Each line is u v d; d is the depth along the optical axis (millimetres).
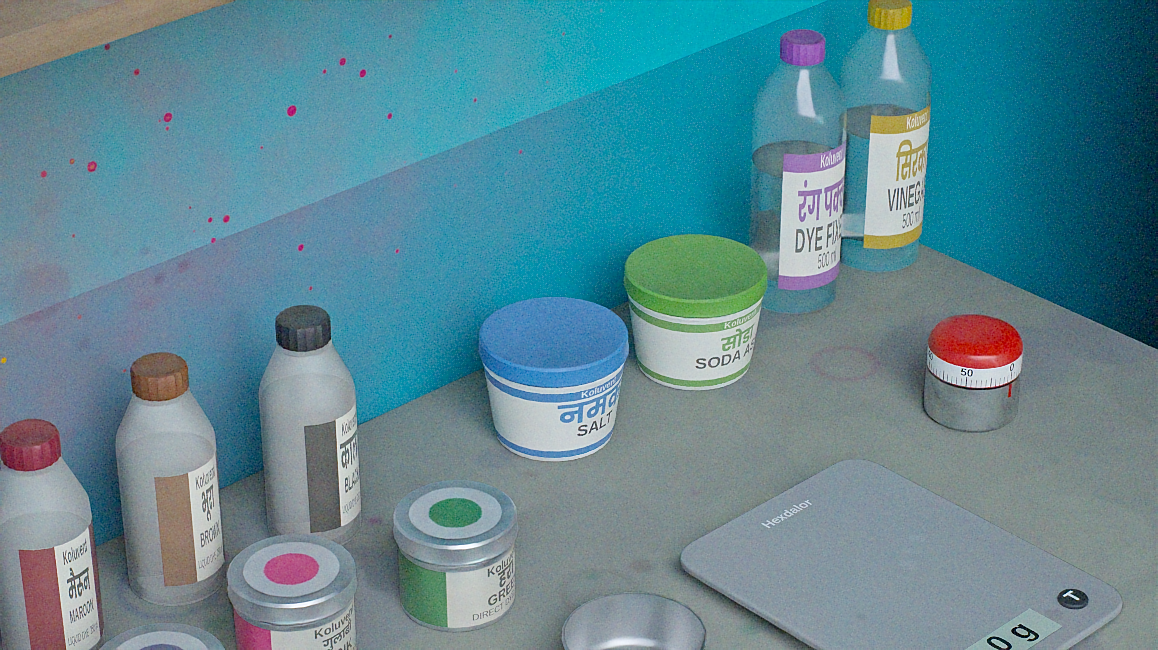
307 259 1677
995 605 1549
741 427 1753
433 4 1672
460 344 1805
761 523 1623
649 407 1775
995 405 1738
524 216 1803
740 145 1937
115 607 1577
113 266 1569
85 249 1550
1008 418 1751
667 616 1531
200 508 1552
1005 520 1658
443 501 1565
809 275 1867
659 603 1531
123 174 1549
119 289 1579
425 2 1667
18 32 1219
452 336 1797
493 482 1695
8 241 1509
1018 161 2200
